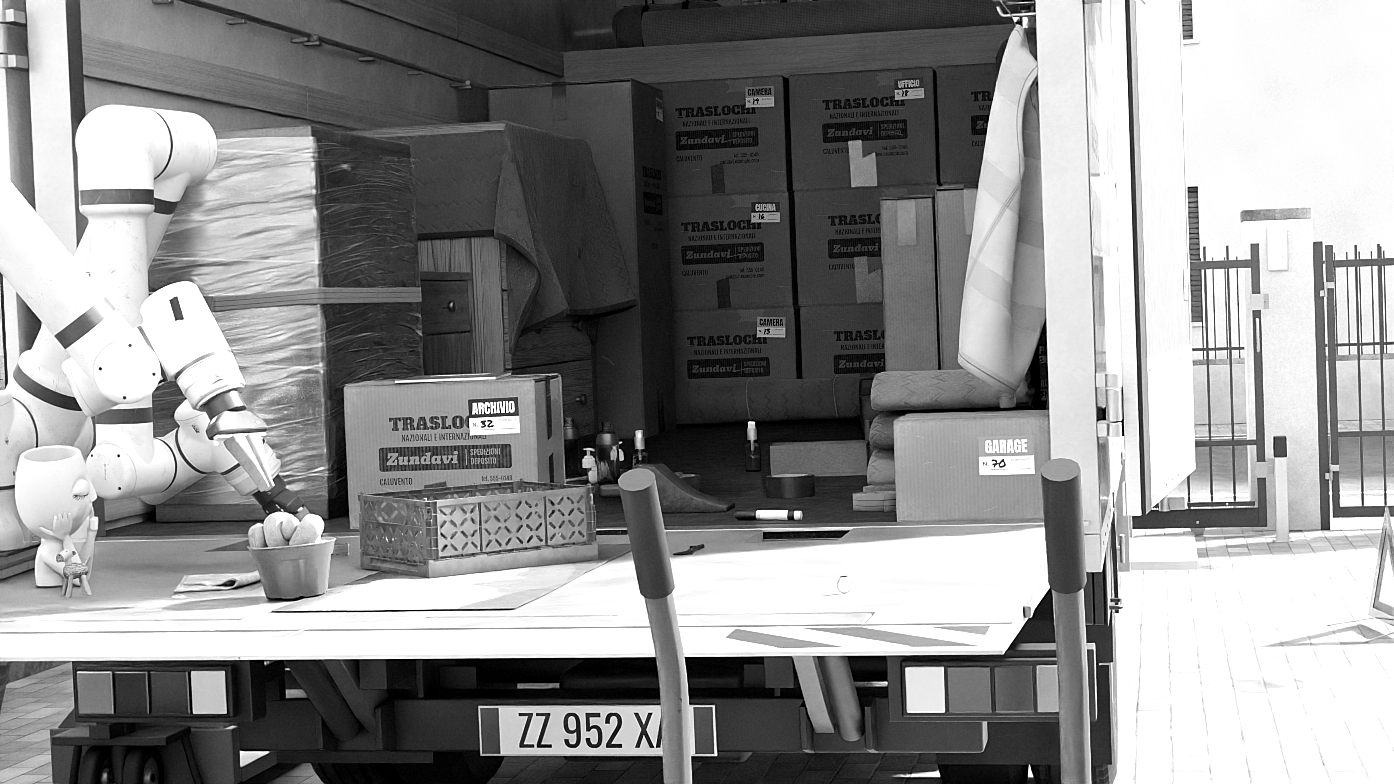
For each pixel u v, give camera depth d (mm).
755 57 8732
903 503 4438
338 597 3564
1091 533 4339
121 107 3962
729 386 8142
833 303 8310
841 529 4381
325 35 6364
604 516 4809
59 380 4169
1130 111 4283
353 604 3469
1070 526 1797
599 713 4859
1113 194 6859
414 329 5576
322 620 3323
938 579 3521
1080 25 4298
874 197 8264
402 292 5476
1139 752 6373
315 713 4999
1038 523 4306
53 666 8766
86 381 3588
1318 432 11850
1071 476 1775
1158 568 7229
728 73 8756
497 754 4909
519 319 6119
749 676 4924
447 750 4943
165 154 4017
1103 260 5266
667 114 8395
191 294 3665
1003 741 5506
